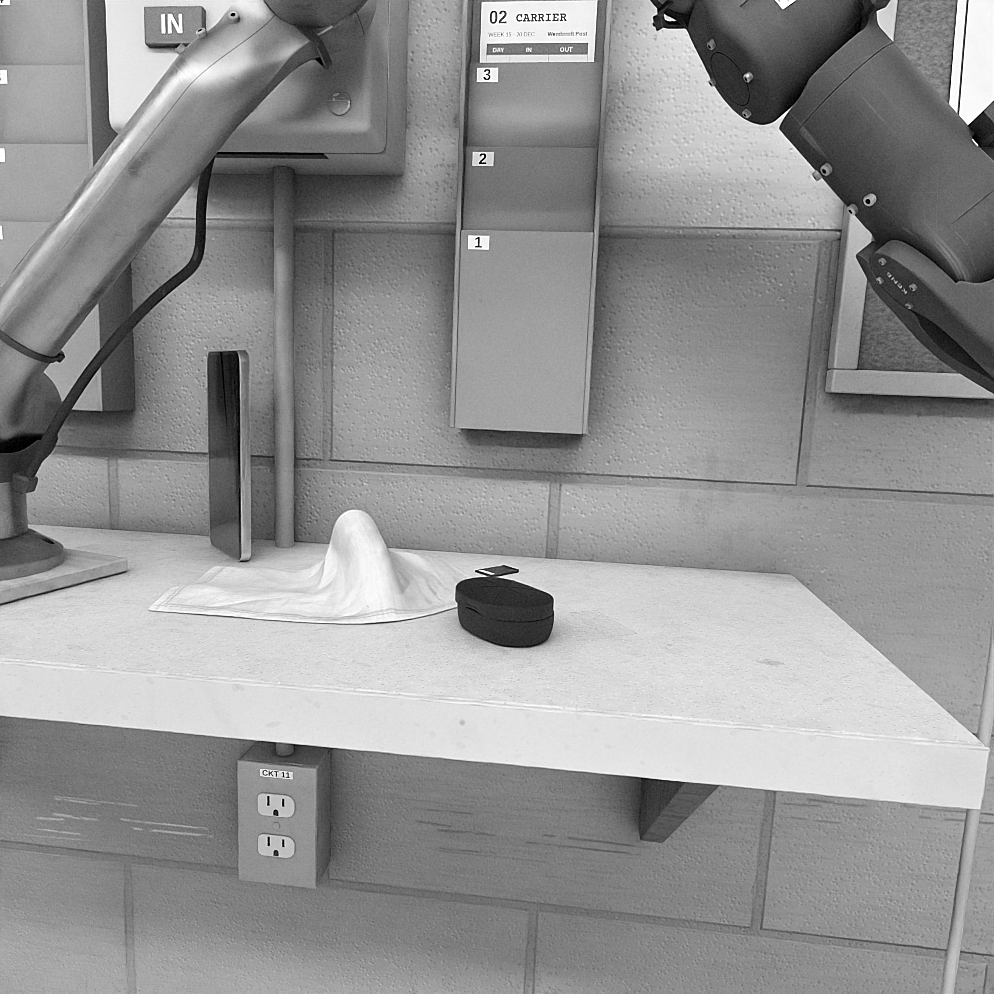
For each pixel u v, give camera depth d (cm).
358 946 69.9
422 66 58.1
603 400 60.1
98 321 59.3
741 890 64.7
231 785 69.0
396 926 69.1
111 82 50.6
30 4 58.5
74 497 66.7
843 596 60.2
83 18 56.0
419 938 69.0
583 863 66.1
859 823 62.7
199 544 62.1
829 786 31.9
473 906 67.9
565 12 53.9
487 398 56.7
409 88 58.4
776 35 38.0
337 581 47.7
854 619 60.3
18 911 73.8
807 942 64.7
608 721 32.6
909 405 57.5
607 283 58.8
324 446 63.4
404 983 69.9
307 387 62.8
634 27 56.0
